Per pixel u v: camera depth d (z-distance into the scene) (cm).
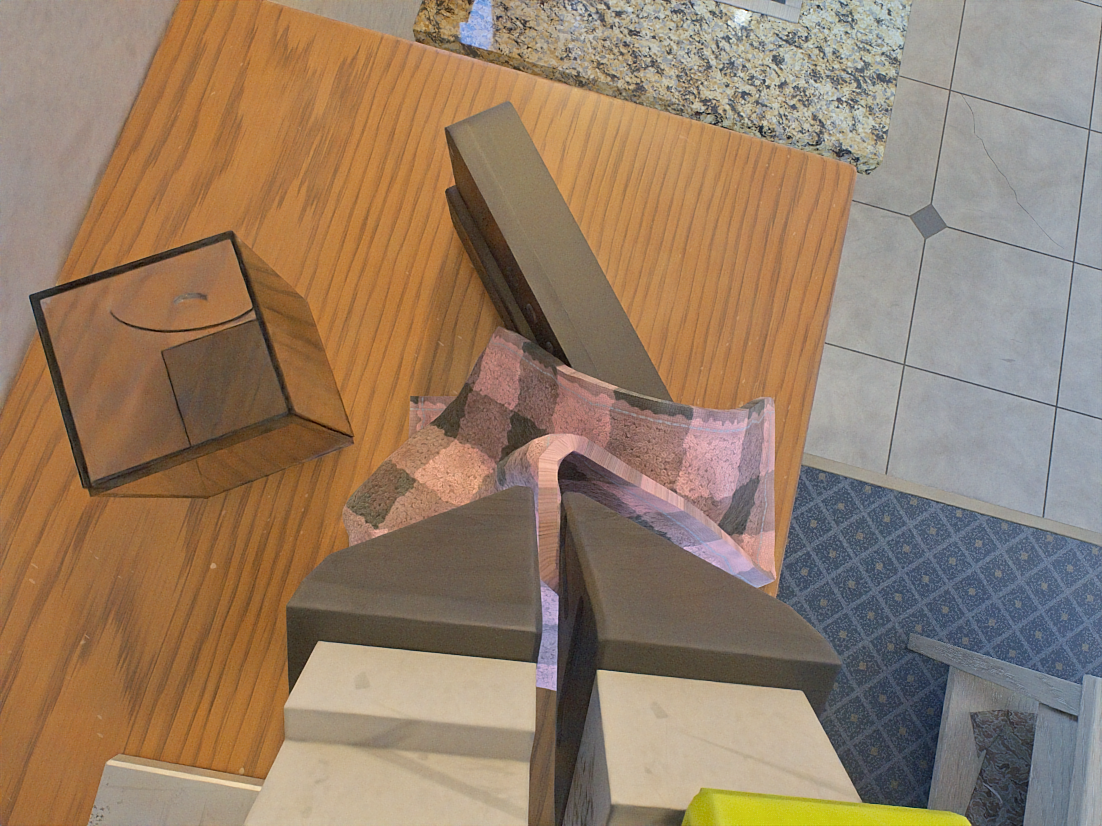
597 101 31.3
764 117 63.9
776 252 30.5
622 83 63.6
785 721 5.5
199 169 29.5
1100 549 134.2
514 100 31.0
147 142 29.5
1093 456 137.7
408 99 30.7
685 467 19.1
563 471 16.5
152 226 28.9
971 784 110.8
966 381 138.8
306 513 27.1
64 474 26.8
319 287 28.9
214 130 29.8
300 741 5.1
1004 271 143.9
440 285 29.2
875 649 127.8
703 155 31.2
